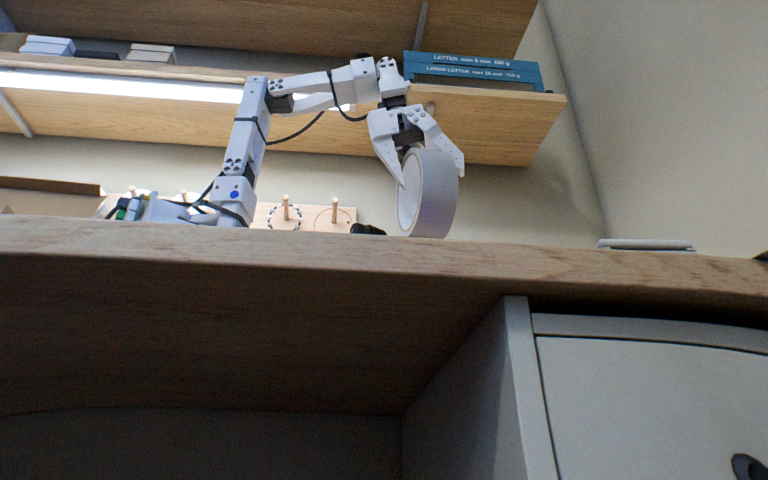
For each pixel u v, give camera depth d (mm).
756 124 731
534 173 1187
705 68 840
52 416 764
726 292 359
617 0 1135
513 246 365
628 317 404
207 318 430
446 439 501
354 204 1096
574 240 1091
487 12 1214
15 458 741
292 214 1050
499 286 358
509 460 333
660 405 333
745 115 751
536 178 1179
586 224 1117
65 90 1000
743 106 756
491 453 368
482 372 402
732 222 761
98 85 945
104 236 343
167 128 1091
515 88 1347
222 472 735
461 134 1085
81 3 1220
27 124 1091
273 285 366
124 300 399
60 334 475
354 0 1194
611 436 320
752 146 735
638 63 1035
